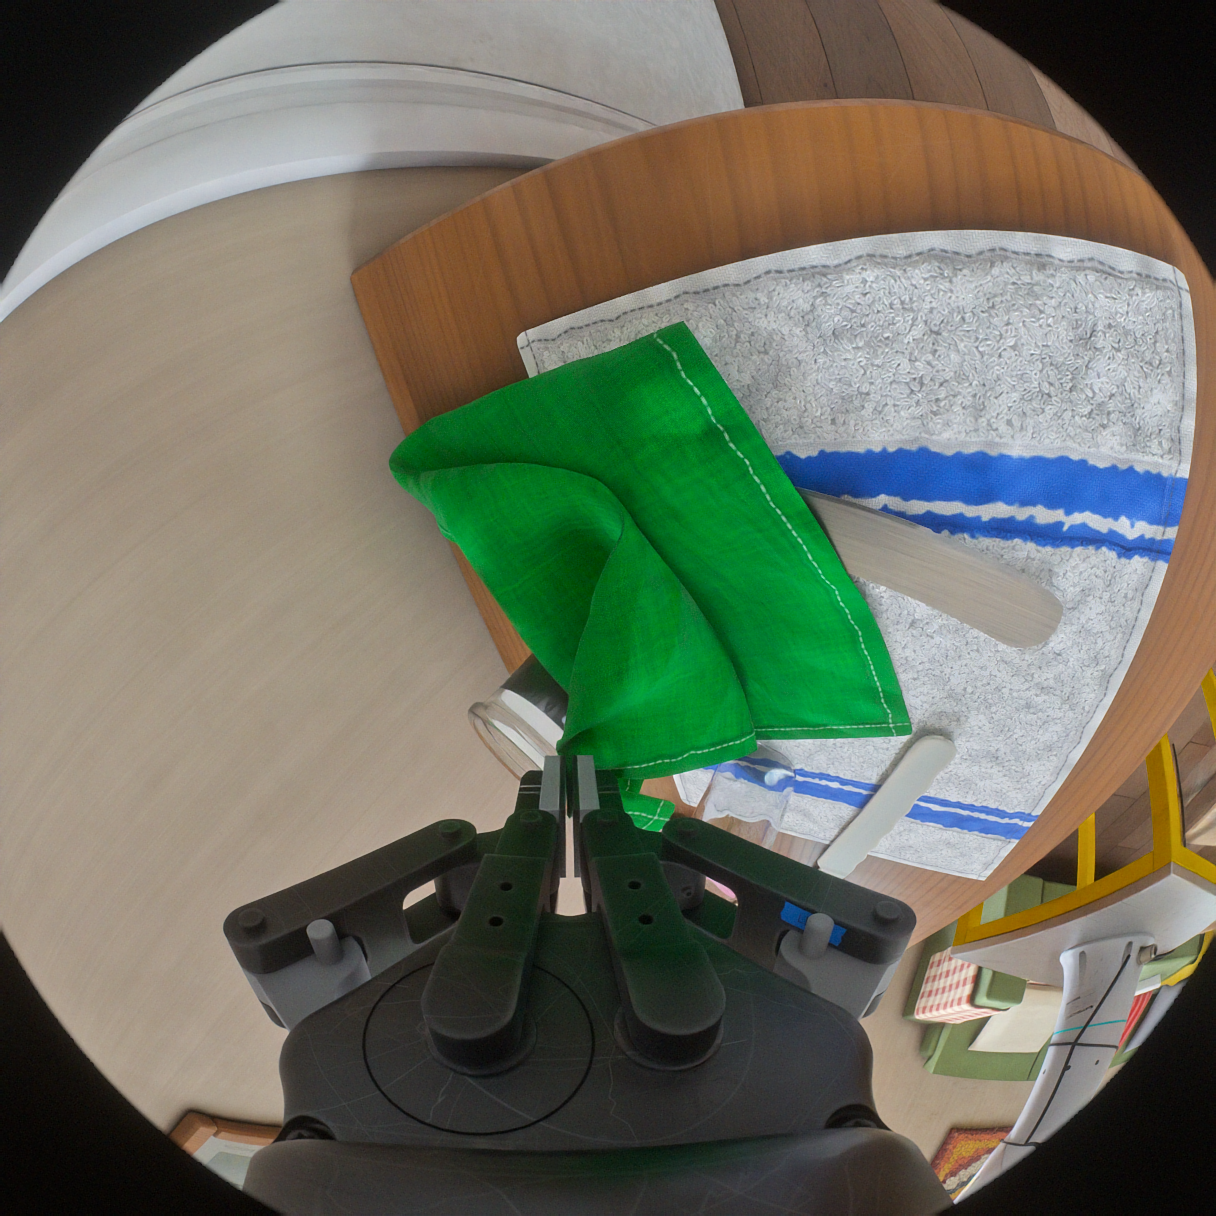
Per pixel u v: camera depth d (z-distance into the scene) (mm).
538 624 165
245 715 167
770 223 83
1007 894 1000
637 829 107
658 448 121
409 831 263
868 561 116
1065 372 63
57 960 57
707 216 89
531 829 97
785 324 96
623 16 212
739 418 108
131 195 55
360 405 188
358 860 78
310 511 180
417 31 110
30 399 62
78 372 77
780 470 111
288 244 131
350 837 224
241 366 135
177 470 125
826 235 79
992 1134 561
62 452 81
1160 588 70
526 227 113
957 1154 572
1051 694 107
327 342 164
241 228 110
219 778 157
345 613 206
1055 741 114
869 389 95
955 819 165
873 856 226
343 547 199
